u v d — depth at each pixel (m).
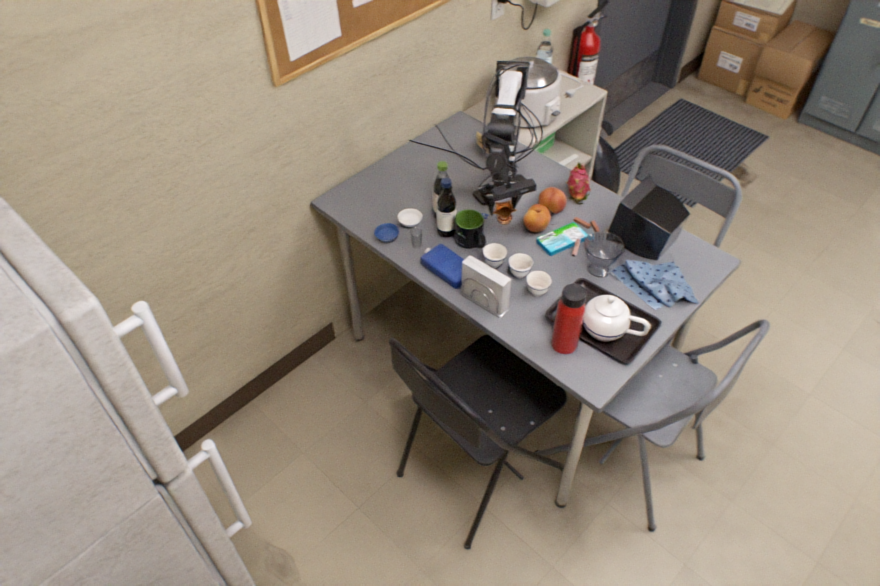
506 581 2.262
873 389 2.738
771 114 3.987
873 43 3.431
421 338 2.933
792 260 3.212
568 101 2.817
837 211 3.432
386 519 2.406
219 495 2.472
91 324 0.911
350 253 2.561
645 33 3.836
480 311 2.055
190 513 1.294
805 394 2.726
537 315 2.042
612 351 1.948
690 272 2.150
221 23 1.808
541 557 2.312
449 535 2.366
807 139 3.825
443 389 1.817
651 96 4.115
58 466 0.996
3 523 0.977
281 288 2.528
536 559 2.308
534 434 2.621
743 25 3.917
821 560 2.295
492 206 2.085
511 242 2.248
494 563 2.301
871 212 3.424
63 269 0.935
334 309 2.837
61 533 1.072
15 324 0.865
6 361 0.847
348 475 2.518
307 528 2.388
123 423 1.064
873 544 2.329
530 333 1.998
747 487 2.470
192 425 2.555
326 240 2.573
